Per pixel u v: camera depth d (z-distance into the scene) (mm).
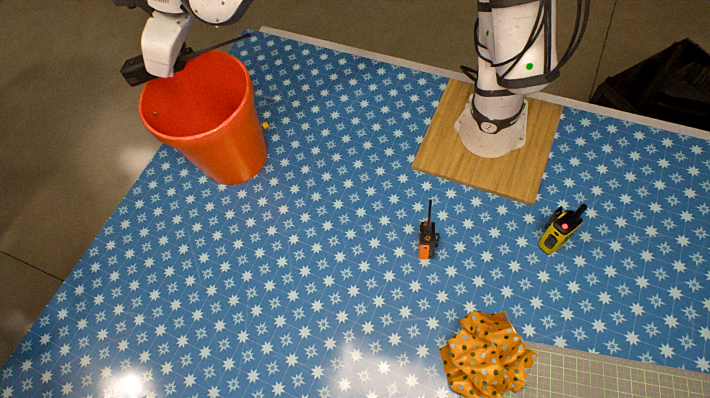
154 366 1017
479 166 1134
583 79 2227
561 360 923
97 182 2287
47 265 2102
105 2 2944
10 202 2293
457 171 1135
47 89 2636
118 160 2336
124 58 2682
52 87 2639
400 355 966
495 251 1046
